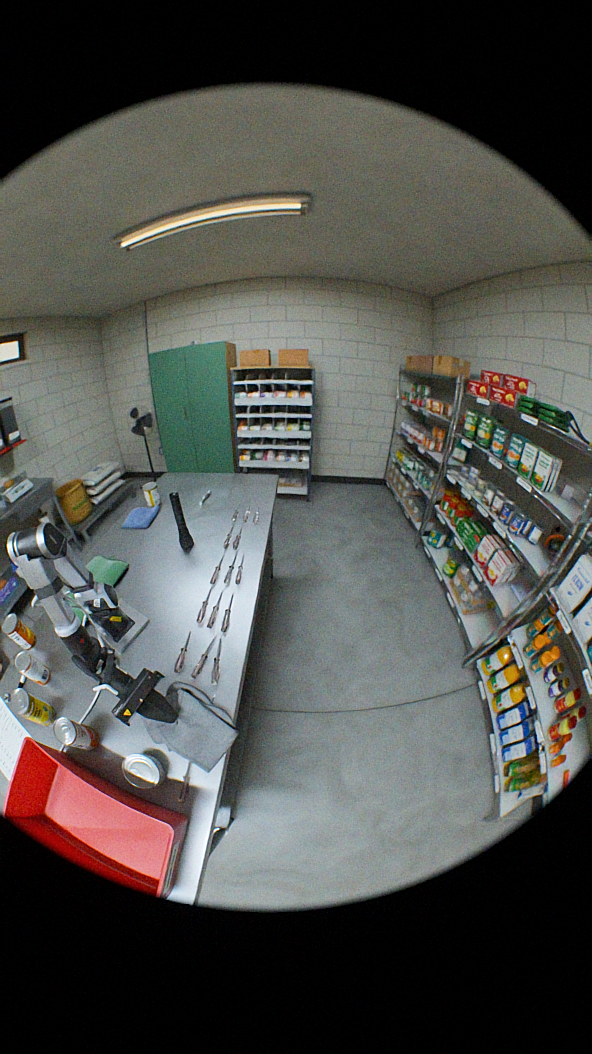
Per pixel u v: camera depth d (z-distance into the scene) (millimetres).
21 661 283
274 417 2403
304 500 2768
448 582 1403
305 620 1451
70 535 1813
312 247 1180
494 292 792
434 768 432
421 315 1848
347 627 1375
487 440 1058
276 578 1788
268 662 1198
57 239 385
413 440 2113
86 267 857
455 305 1360
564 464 622
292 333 2241
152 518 1009
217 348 2037
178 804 160
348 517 2450
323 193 499
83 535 2003
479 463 1507
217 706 391
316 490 2966
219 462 2700
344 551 2014
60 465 2108
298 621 1448
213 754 281
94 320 2073
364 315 2005
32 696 225
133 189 296
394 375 2312
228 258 1375
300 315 2117
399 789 396
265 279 1915
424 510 2044
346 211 638
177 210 588
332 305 2004
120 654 474
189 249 1109
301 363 2100
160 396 2345
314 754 690
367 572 1782
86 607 431
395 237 793
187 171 281
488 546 1018
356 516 2460
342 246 1100
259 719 887
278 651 1262
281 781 564
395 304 1854
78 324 1837
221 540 907
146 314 2179
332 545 2090
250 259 1430
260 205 624
